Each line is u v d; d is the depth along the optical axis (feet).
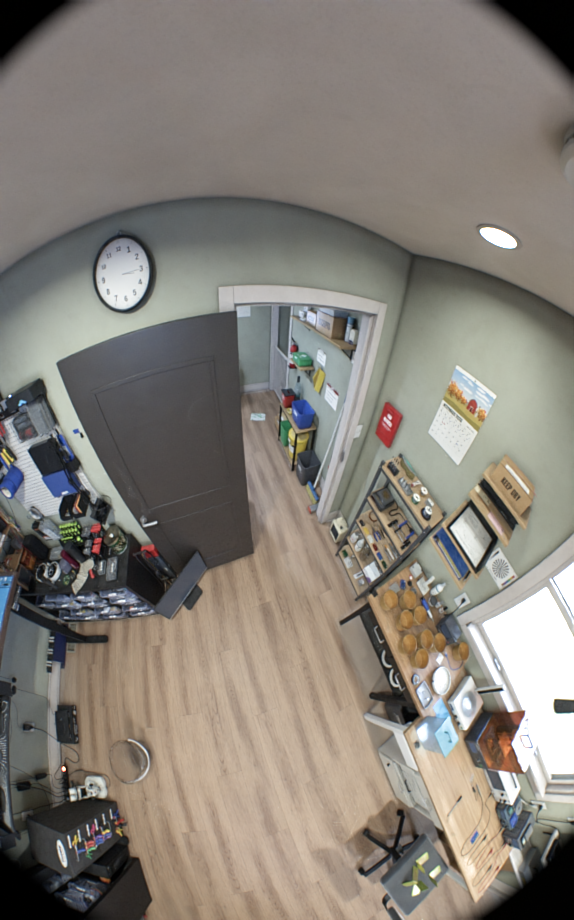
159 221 1.590
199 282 2.277
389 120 0.381
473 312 2.116
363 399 4.730
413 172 0.710
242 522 5.549
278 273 2.575
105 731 2.278
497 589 2.096
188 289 2.273
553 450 1.239
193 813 1.532
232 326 2.652
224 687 4.081
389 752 2.467
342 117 0.461
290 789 2.297
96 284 1.590
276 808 1.921
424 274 2.776
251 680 4.302
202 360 2.736
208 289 2.382
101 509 3.243
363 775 2.388
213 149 0.776
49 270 1.150
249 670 4.487
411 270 3.018
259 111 0.474
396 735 2.260
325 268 2.715
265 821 1.650
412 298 3.233
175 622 5.078
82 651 3.512
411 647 2.814
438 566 3.550
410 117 0.308
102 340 2.080
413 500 3.569
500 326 1.739
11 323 1.088
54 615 3.382
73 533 3.403
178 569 5.686
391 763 2.147
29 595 2.435
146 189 1.064
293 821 1.662
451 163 0.445
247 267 2.386
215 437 3.623
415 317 3.310
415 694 2.246
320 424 8.450
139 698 3.301
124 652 4.033
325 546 7.328
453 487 3.145
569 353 0.814
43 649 2.518
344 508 7.547
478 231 0.904
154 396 2.690
